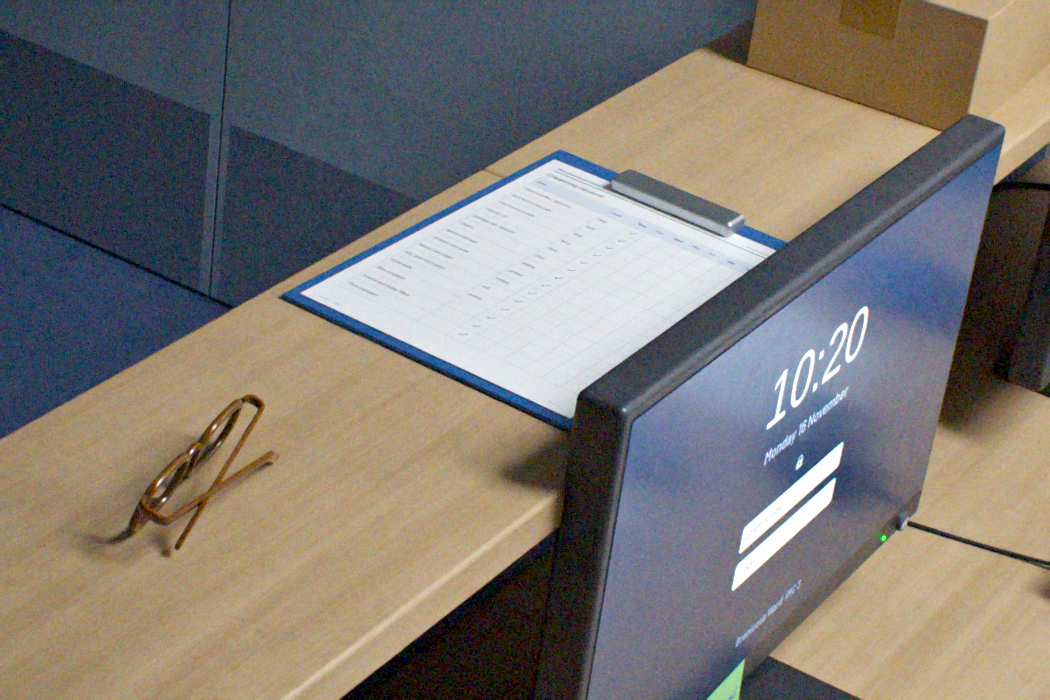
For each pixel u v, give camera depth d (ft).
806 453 5.766
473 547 4.722
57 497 4.694
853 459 6.076
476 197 5.935
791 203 6.142
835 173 6.320
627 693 5.341
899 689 6.463
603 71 10.974
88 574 4.502
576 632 5.057
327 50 11.749
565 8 10.962
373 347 5.306
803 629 6.636
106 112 12.639
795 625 6.166
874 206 5.694
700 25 10.632
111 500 4.707
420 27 11.416
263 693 4.275
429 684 6.241
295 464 4.888
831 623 6.675
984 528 7.165
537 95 11.206
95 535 4.606
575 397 5.203
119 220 12.861
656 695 5.497
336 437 4.989
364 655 4.454
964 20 6.471
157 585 4.499
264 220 12.333
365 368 5.229
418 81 11.531
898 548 7.023
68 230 13.084
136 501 4.715
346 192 11.991
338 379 5.178
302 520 4.729
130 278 12.832
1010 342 8.134
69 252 12.985
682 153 6.309
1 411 11.630
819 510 5.995
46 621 4.371
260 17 11.893
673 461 5.088
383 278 5.535
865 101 6.693
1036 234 8.838
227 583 4.530
